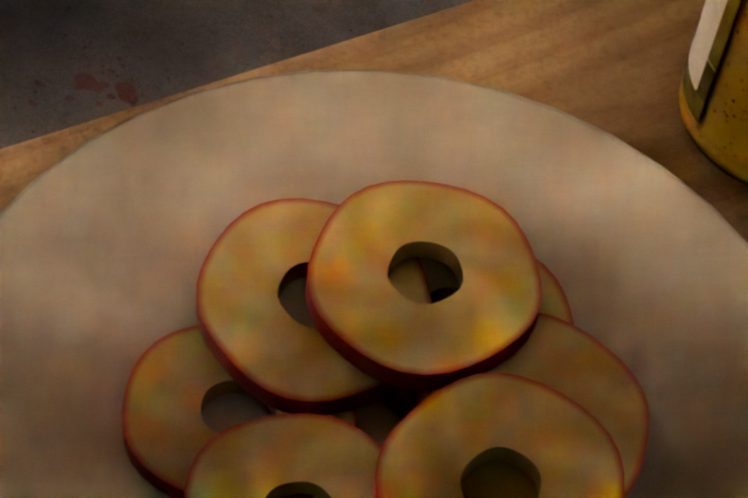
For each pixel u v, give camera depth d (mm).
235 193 500
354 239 468
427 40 563
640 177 508
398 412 458
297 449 433
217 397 457
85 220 481
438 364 441
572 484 422
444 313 453
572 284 495
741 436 457
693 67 529
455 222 477
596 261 497
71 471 435
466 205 482
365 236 470
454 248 470
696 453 456
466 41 565
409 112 519
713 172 536
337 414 448
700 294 486
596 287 493
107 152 493
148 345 466
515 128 518
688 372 473
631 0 587
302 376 446
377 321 450
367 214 475
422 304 455
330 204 486
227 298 460
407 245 470
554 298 480
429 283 480
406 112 519
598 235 501
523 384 440
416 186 485
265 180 504
